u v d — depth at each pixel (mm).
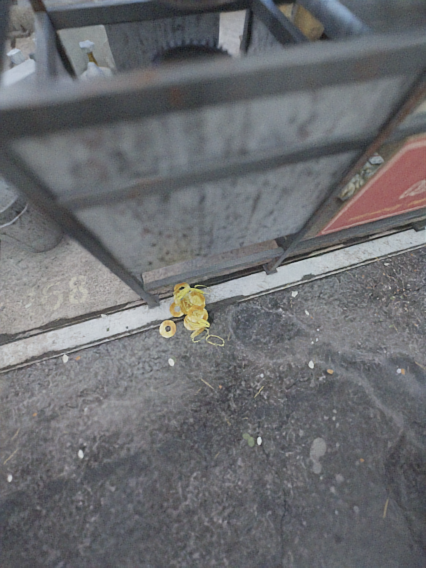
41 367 719
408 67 231
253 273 872
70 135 201
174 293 829
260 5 487
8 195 809
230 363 734
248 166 297
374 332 783
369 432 664
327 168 365
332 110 262
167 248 455
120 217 324
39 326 771
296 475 621
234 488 607
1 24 248
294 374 724
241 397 695
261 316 798
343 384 714
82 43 678
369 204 520
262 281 853
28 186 226
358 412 684
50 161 218
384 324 794
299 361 740
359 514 590
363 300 829
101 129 204
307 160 321
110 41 521
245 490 606
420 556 560
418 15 415
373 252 913
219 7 509
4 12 263
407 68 232
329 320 797
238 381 713
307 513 589
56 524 572
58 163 222
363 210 543
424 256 909
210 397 693
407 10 423
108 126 204
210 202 356
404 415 683
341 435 660
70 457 628
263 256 681
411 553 562
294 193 406
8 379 703
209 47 415
